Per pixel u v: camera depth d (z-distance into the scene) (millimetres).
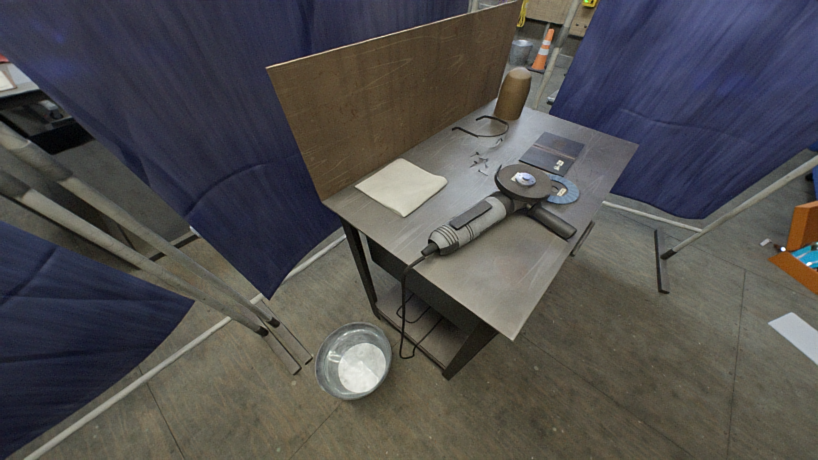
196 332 1236
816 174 1916
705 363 1199
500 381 1133
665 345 1247
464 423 1036
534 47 3643
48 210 481
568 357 1202
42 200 471
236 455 960
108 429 999
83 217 1675
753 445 1013
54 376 1108
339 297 1365
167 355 1169
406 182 658
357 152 611
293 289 1388
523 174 574
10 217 1662
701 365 1193
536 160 730
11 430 991
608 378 1150
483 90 889
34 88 873
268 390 1093
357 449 979
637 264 1540
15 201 988
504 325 437
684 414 1072
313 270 1465
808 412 1086
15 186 437
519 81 791
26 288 1358
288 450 972
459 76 742
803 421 1066
